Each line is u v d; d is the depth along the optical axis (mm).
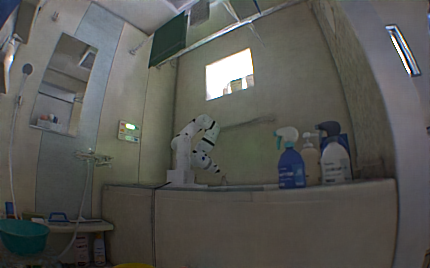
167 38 1217
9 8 224
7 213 549
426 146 280
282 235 477
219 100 1639
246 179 1333
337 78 1081
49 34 931
